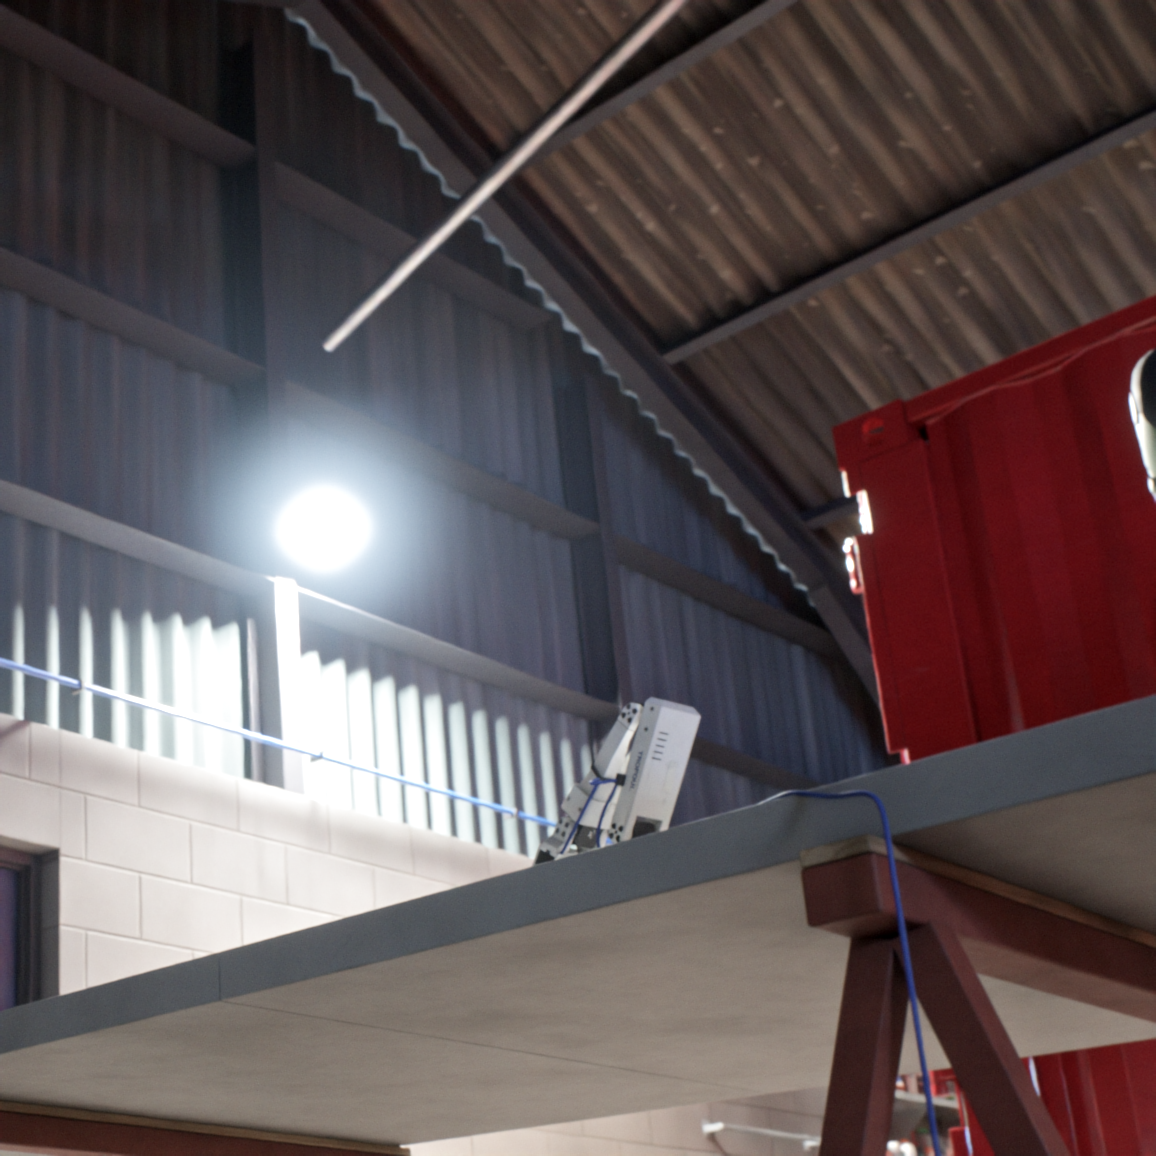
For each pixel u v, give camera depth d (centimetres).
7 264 633.8
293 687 661.3
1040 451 404.4
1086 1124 366.3
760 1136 776.0
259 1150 228.8
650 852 123.2
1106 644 384.8
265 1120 222.0
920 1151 829.3
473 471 779.8
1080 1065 369.1
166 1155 218.3
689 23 757.3
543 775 785.4
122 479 666.0
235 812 619.2
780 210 816.4
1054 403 404.5
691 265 851.8
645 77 765.2
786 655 955.1
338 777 696.8
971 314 825.3
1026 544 399.5
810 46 750.1
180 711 647.0
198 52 765.9
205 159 748.0
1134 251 774.2
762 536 916.4
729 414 909.5
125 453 669.9
